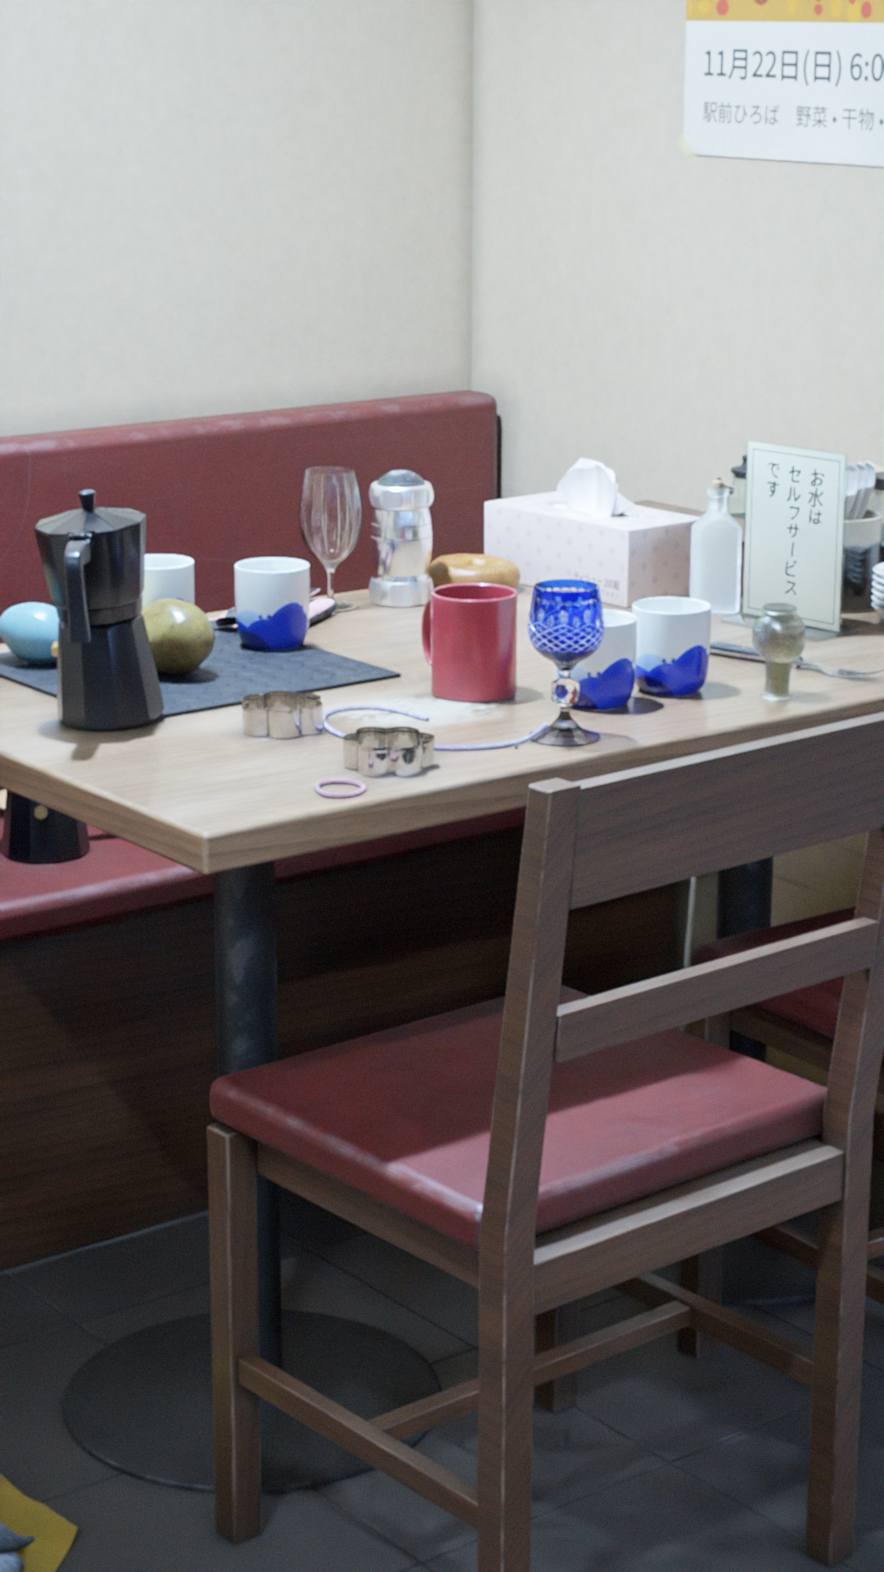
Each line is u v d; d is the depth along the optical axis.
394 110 3.650
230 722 2.571
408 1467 2.350
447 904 3.409
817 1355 2.506
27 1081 3.091
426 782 2.376
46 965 3.074
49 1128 3.123
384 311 3.708
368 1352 2.917
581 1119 2.393
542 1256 2.231
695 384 3.474
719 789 2.179
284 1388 2.476
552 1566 2.541
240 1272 2.508
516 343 3.733
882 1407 2.829
